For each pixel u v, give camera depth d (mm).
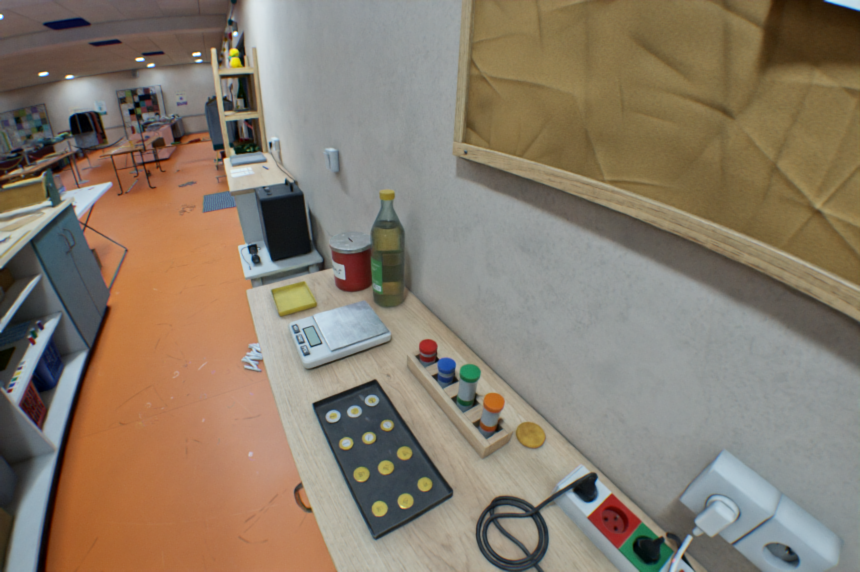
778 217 227
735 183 252
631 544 352
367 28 775
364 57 829
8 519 782
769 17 185
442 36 553
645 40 279
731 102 234
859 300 178
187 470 1245
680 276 331
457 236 684
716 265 295
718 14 216
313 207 1724
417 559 378
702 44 237
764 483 269
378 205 986
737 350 290
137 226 3601
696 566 342
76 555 845
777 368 257
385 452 512
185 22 4517
